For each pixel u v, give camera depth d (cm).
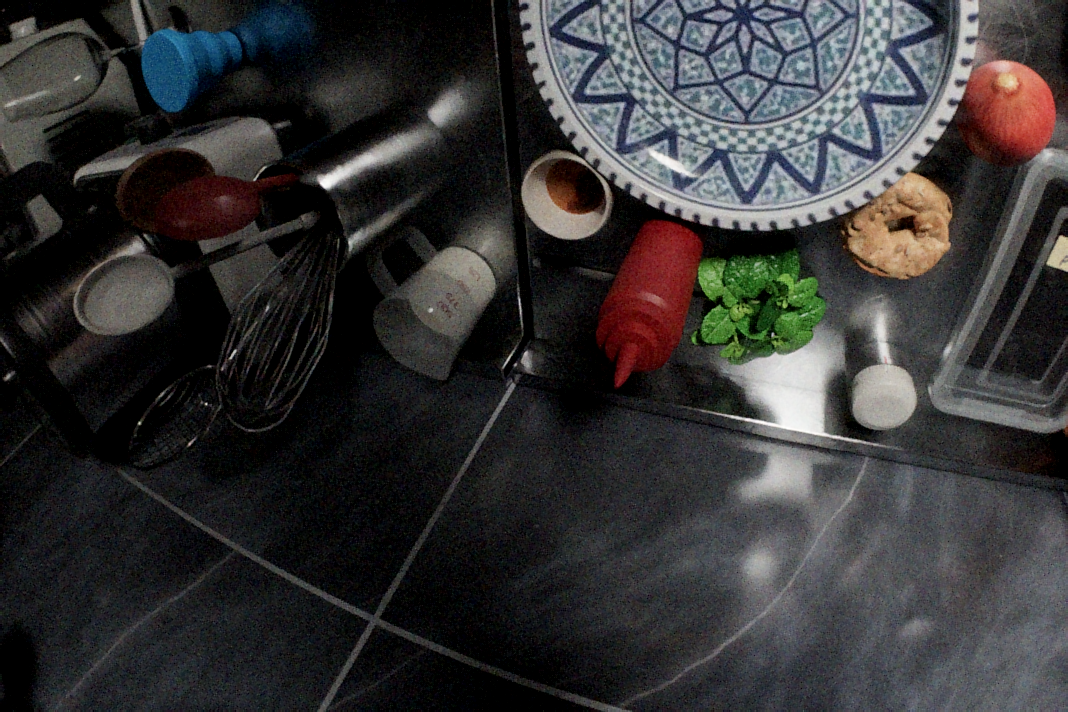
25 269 31.5
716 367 51.5
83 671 28.9
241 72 48.2
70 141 46.6
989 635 29.0
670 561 38.2
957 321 38.5
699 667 31.5
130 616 33.5
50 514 40.9
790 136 33.7
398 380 56.2
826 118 31.8
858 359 42.9
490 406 52.5
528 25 31.8
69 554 37.5
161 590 35.8
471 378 55.9
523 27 31.9
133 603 34.5
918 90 27.0
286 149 48.9
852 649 30.8
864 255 36.0
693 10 30.9
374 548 40.1
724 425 47.9
